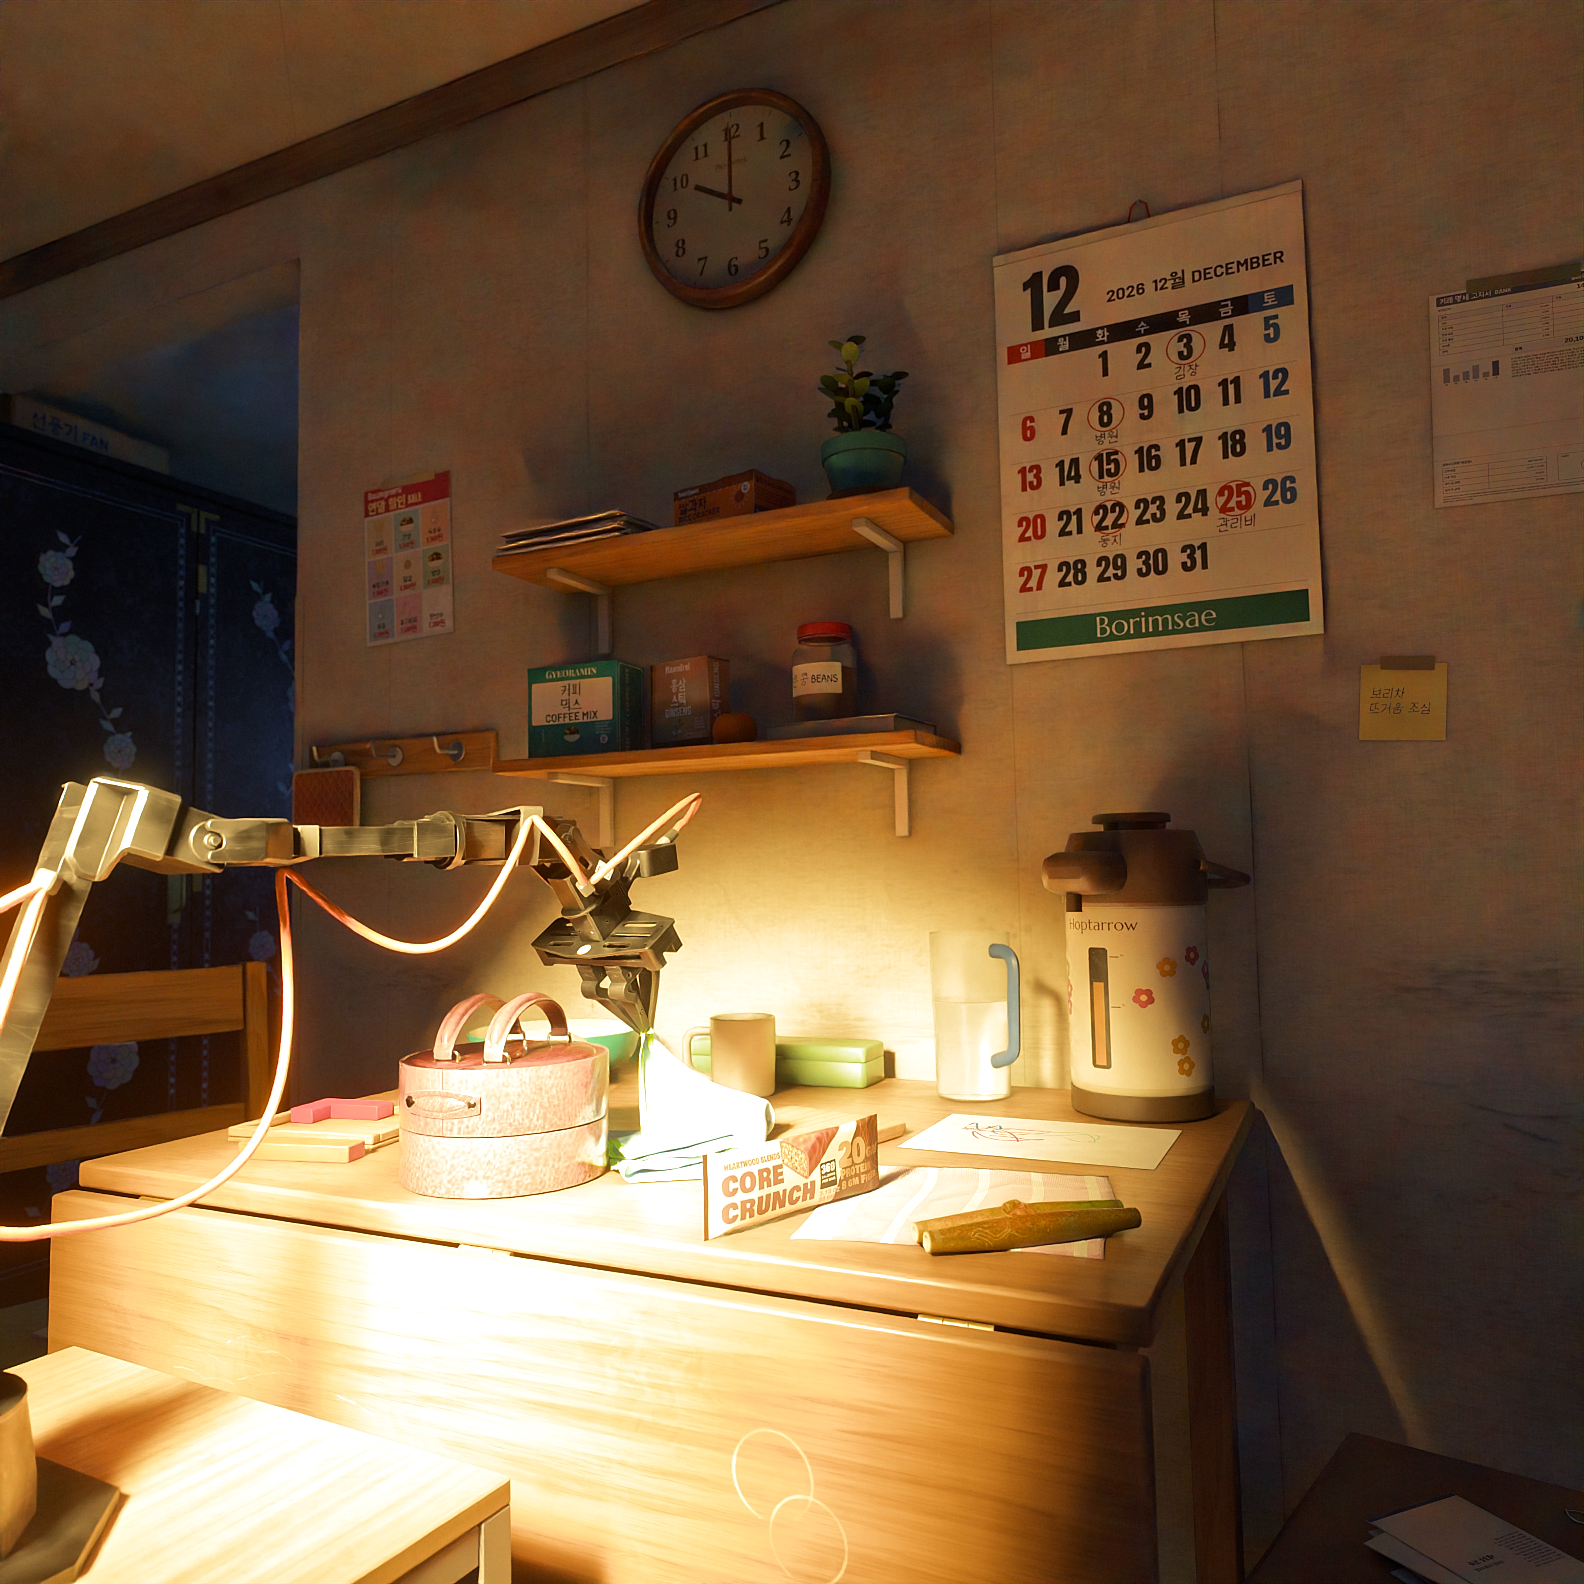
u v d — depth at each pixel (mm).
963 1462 718
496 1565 718
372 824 1978
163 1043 3043
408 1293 915
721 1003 1668
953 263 1576
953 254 1576
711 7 1747
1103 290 1478
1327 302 1369
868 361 1623
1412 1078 1287
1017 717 1503
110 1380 888
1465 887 1275
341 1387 940
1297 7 1402
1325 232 1374
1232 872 1266
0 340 2523
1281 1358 1329
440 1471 740
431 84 1945
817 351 1658
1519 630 1267
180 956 3098
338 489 2056
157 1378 890
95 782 723
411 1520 684
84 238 2362
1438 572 1303
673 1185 1005
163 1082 3037
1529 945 1247
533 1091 986
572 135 1872
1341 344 1360
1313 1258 1320
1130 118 1482
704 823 1696
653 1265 851
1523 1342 1230
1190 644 1409
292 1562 644
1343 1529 985
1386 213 1347
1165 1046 1211
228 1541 666
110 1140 1671
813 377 1659
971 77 1579
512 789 1852
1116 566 1452
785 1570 765
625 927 1042
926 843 1547
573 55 1852
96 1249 1079
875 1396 745
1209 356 1418
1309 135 1388
